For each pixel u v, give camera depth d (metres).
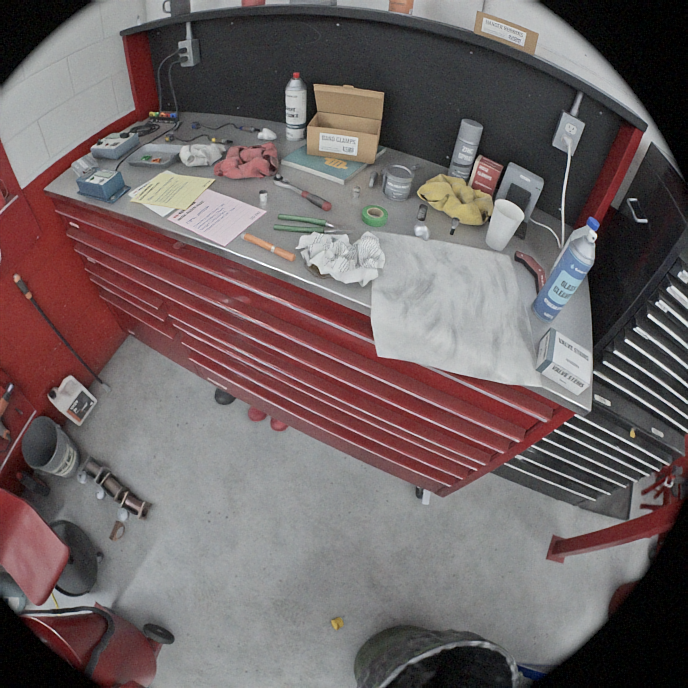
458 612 1.211
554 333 0.606
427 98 0.851
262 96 1.083
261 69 0.989
